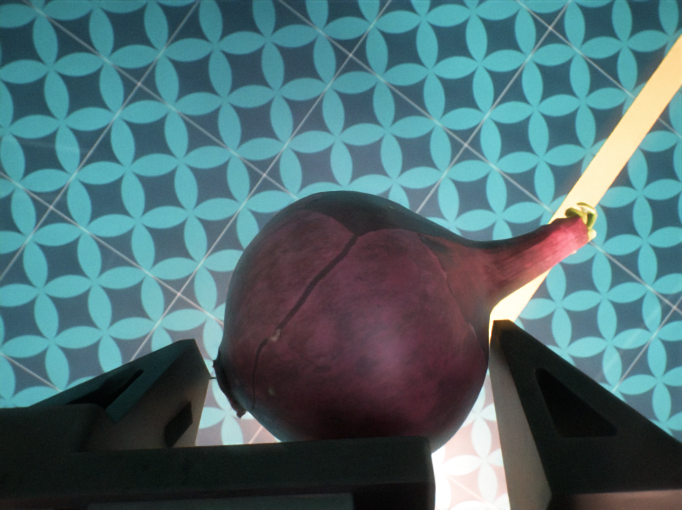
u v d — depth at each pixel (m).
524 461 0.105
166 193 0.355
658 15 0.376
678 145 0.385
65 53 0.342
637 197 0.385
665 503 0.091
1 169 0.345
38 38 0.340
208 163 0.356
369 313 0.099
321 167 0.363
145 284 0.359
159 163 0.353
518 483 0.112
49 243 0.351
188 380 0.124
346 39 0.358
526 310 0.385
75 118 0.346
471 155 0.372
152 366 0.114
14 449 0.079
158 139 0.352
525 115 0.373
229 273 0.363
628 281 0.390
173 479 0.072
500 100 0.370
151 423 0.102
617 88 0.377
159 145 0.352
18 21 0.338
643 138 0.382
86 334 0.358
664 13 0.376
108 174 0.351
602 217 0.384
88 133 0.348
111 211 0.353
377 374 0.098
